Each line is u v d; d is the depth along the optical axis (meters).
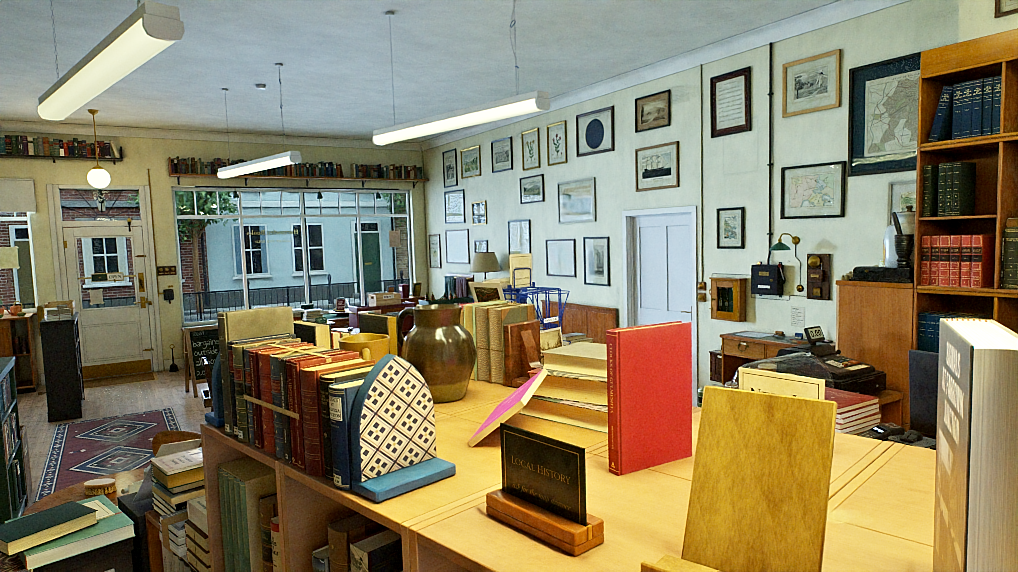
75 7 4.556
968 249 3.145
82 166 8.954
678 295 6.765
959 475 0.529
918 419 2.451
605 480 0.941
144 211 9.386
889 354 3.474
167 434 3.549
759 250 5.778
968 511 0.503
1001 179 2.989
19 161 8.583
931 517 0.791
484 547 0.749
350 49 5.754
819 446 0.636
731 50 5.858
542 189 8.520
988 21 3.305
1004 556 0.501
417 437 0.978
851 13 4.916
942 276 3.250
